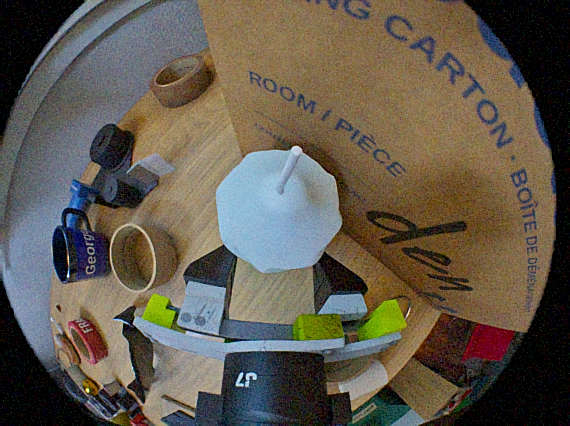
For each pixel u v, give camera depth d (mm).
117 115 239
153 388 149
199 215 213
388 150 65
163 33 177
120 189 165
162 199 215
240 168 88
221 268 102
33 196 100
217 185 220
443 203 59
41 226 137
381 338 74
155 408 130
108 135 179
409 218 91
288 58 55
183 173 222
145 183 214
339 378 137
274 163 77
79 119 155
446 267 90
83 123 170
